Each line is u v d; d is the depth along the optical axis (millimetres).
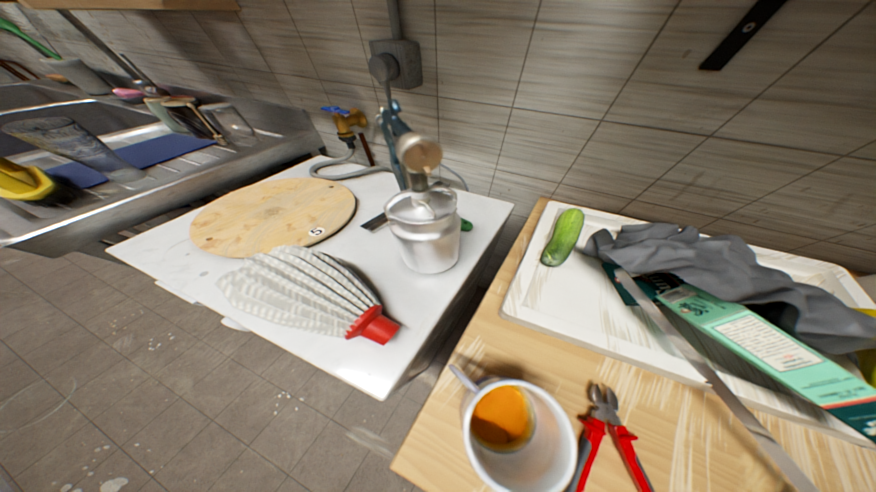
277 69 499
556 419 175
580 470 199
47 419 807
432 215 232
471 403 172
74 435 779
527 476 158
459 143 481
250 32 446
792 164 303
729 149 315
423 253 285
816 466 215
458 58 347
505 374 263
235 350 981
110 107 764
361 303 261
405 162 173
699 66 261
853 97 238
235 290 228
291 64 473
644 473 199
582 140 380
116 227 401
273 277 233
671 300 246
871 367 191
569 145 395
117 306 1105
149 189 417
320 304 239
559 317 290
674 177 374
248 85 578
